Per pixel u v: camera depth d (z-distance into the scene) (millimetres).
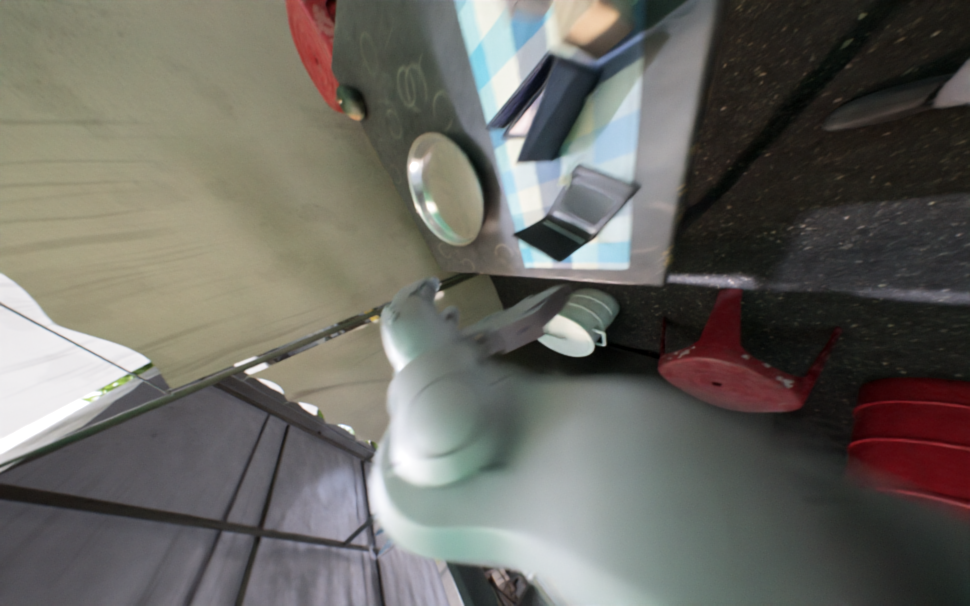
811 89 467
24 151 581
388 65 394
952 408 524
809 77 460
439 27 295
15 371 882
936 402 545
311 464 1919
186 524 985
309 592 1210
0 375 845
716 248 743
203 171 773
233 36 755
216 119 766
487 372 71
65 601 674
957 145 409
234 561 1065
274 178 892
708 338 660
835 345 697
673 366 705
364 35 388
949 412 519
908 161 447
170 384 852
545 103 208
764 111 520
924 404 554
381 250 1228
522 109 233
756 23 462
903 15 375
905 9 371
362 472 2478
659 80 198
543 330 130
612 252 333
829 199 537
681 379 718
